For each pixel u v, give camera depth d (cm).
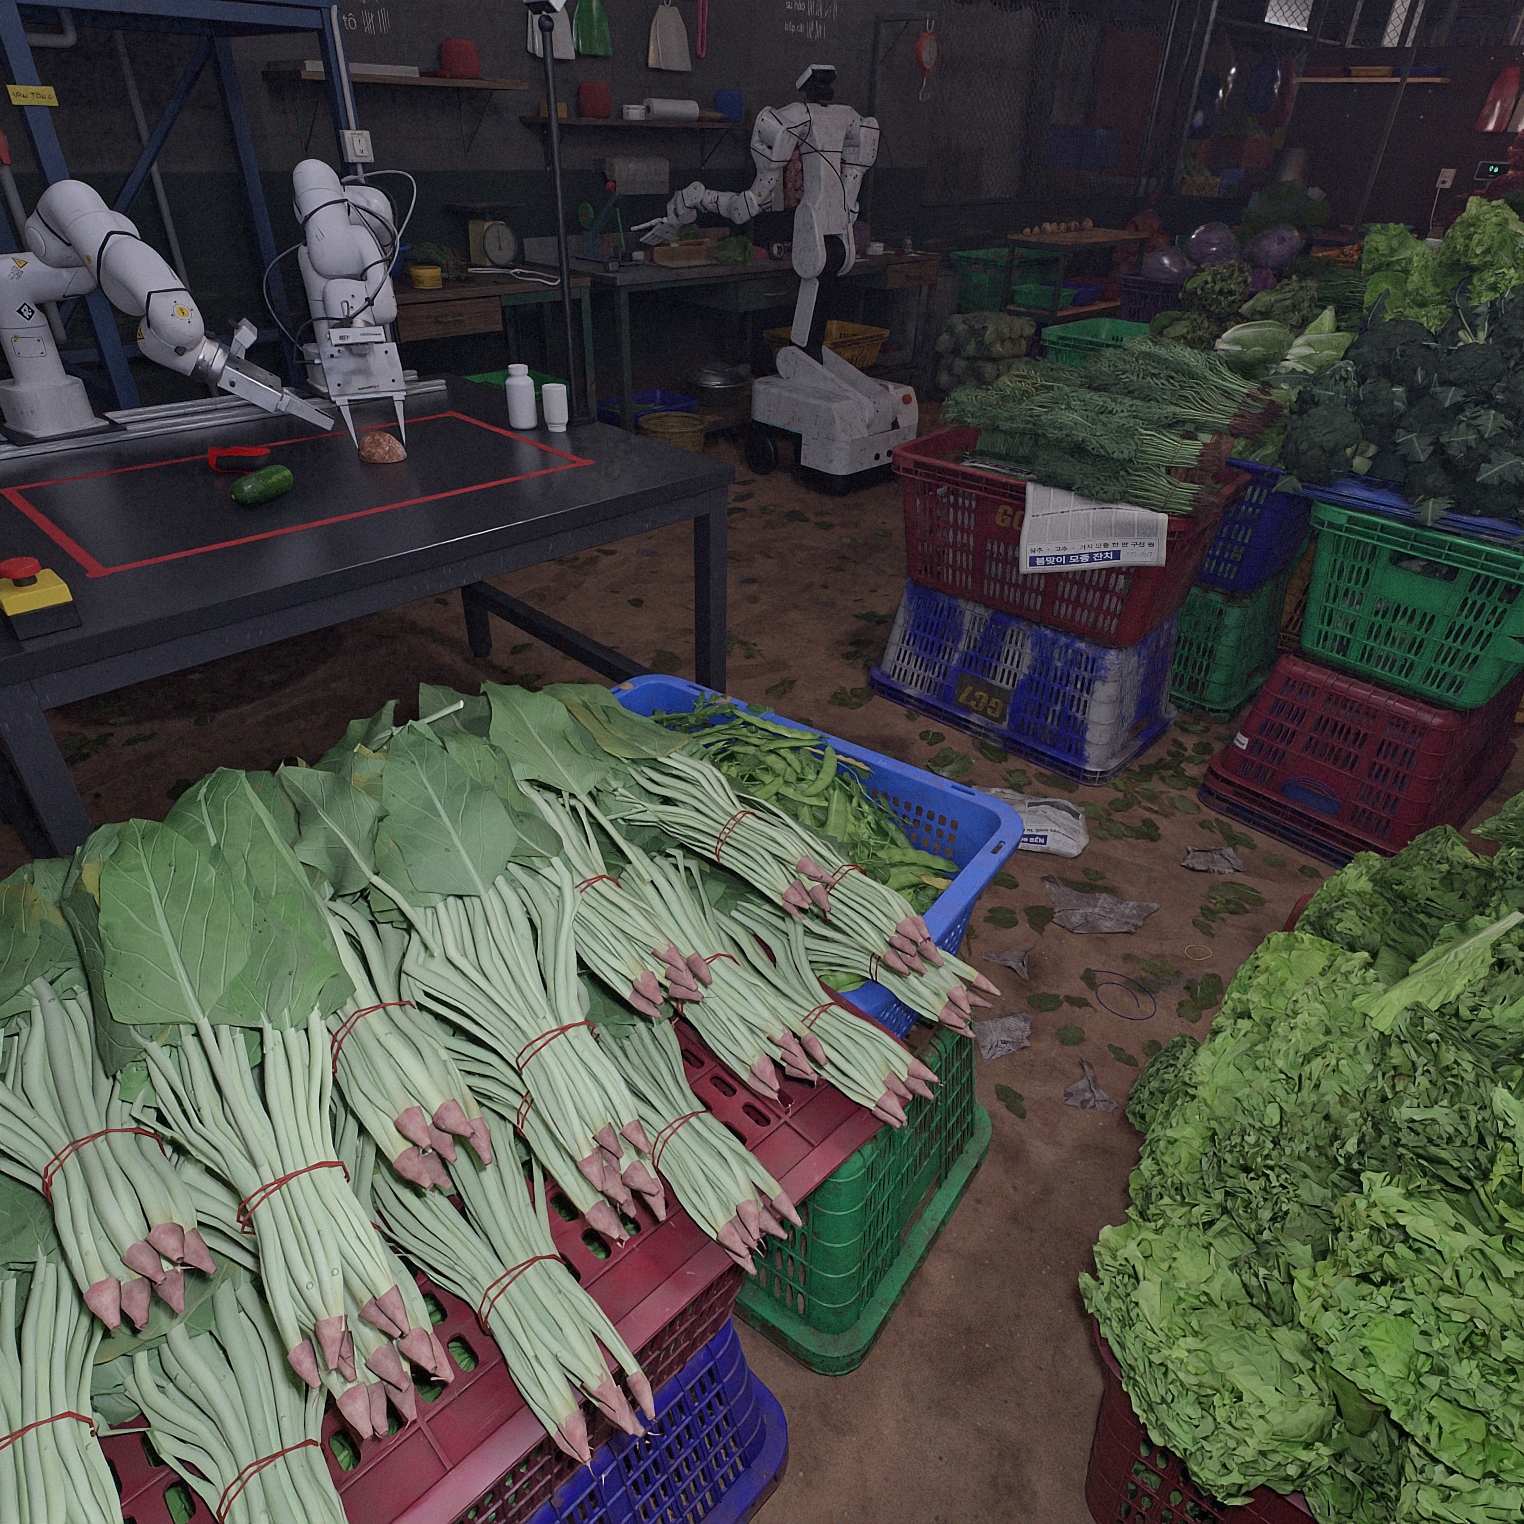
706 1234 69.6
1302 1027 85.1
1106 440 193.8
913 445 234.1
